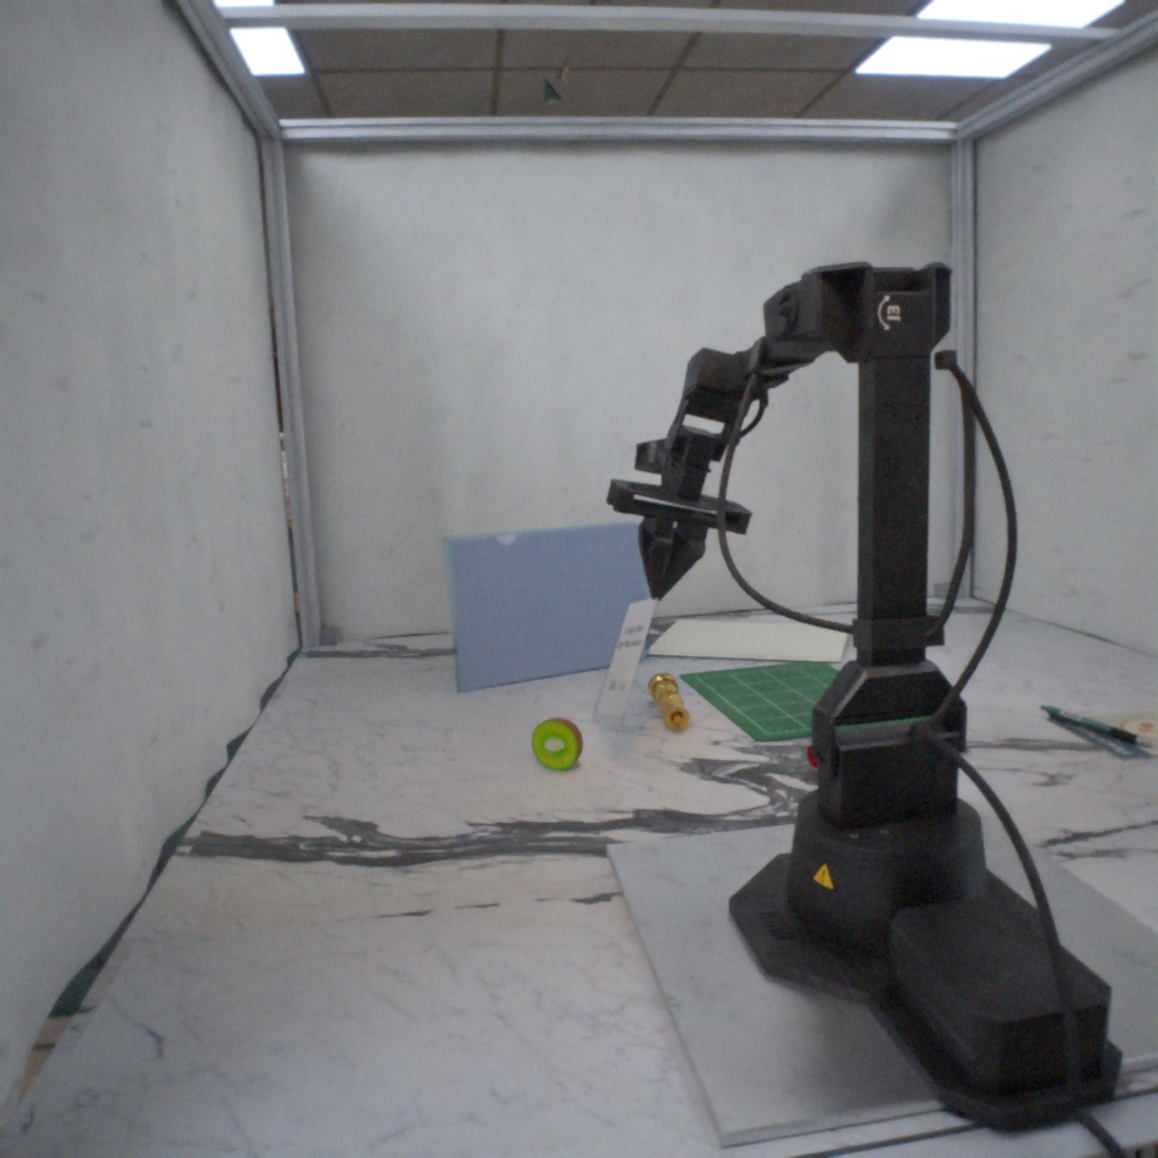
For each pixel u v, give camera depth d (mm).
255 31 2621
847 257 1697
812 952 600
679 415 940
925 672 607
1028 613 1608
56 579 639
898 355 575
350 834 854
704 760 1003
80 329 716
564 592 1353
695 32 2806
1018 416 1610
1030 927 533
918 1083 485
